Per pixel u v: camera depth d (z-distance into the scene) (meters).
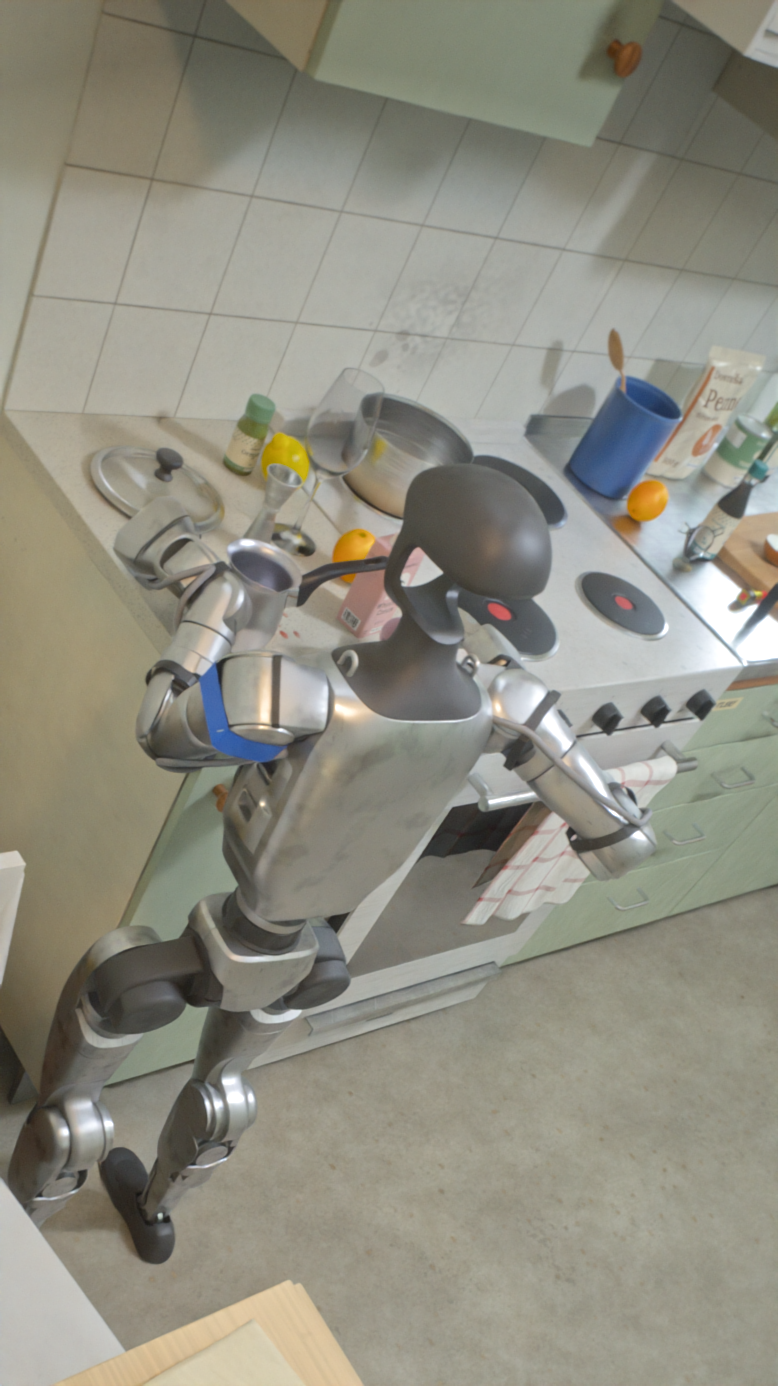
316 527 1.825
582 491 2.239
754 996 3.106
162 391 1.819
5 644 1.841
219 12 1.451
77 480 1.673
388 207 1.772
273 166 1.634
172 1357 1.165
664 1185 2.607
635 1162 2.616
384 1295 2.201
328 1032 2.384
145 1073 2.302
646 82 1.831
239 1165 2.255
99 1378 1.128
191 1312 2.049
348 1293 2.177
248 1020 1.697
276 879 1.328
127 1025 1.495
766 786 2.641
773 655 2.115
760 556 2.300
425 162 1.746
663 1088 2.784
